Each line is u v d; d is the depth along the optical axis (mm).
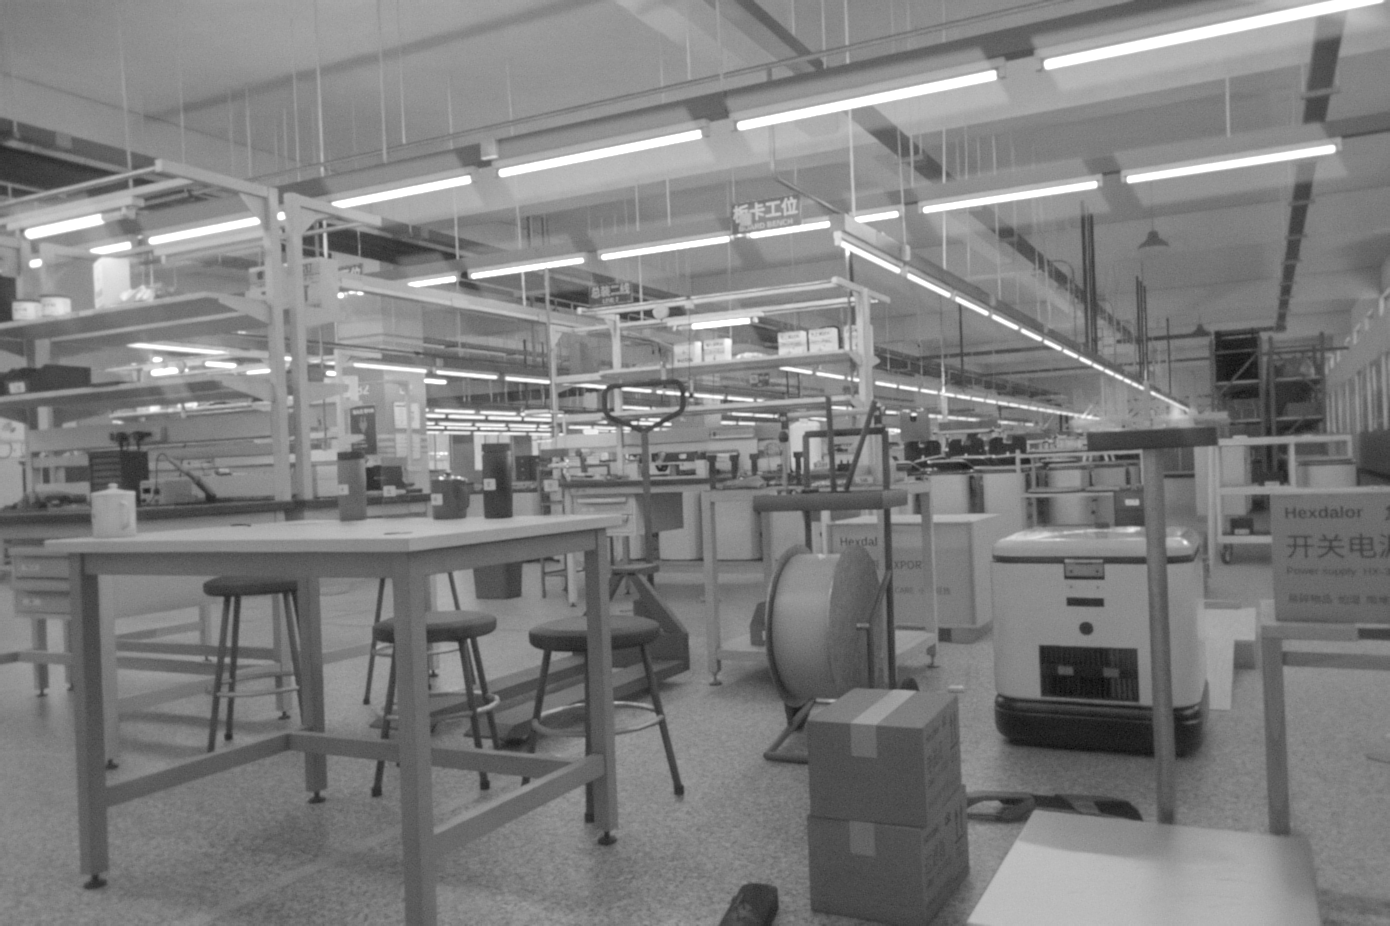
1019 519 8270
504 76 9879
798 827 2514
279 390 3892
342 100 10343
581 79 10028
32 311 4219
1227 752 2998
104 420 14780
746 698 3925
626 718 3686
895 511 7279
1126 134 12497
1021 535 3284
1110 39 4254
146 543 2164
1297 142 6705
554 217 15372
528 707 3524
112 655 3322
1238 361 14660
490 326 22866
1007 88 9748
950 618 4923
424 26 8727
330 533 2117
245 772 3200
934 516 5392
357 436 8895
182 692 3535
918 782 1945
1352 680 3844
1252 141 6813
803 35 9211
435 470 13669
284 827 2673
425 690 1925
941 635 5145
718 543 9475
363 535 1987
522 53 9358
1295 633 2338
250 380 3832
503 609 6819
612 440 7535
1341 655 2310
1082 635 3028
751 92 4923
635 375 7442
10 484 13656
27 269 4559
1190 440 2139
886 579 3274
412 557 1906
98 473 3948
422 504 4568
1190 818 2477
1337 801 2559
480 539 2027
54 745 3652
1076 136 12488
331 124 11022
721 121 11041
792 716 3250
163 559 2199
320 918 2107
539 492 7329
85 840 2317
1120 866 1944
